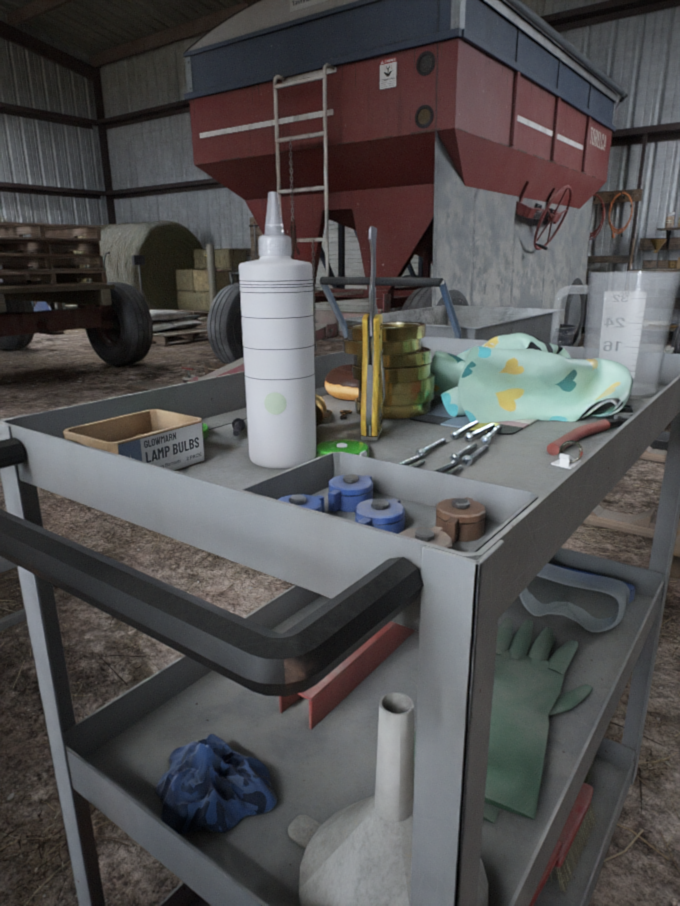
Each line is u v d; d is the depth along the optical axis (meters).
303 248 5.280
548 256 5.959
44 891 1.020
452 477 0.443
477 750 0.325
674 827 1.124
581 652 0.851
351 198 4.885
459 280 4.526
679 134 7.294
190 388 0.710
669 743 1.319
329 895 0.489
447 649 0.304
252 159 4.906
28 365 6.270
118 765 0.667
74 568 0.305
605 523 2.368
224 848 0.572
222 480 0.526
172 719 0.733
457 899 0.343
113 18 11.272
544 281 5.975
